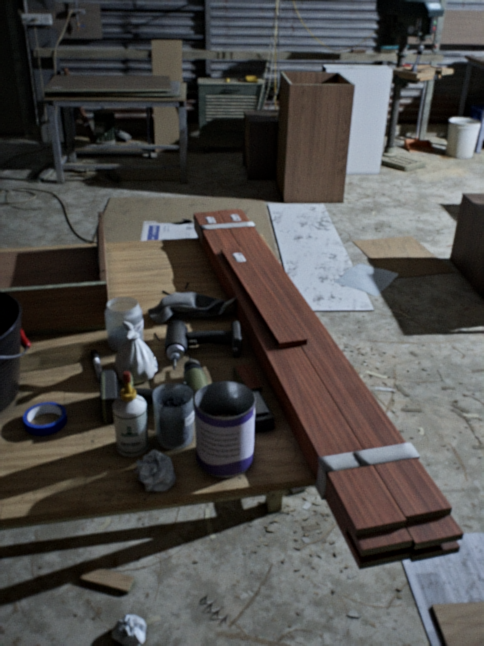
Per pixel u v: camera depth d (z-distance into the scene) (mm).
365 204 5061
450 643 1805
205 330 1908
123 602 1914
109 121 5891
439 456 2509
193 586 1968
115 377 1561
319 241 4359
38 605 1899
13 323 1603
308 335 1756
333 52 6108
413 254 4211
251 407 1386
